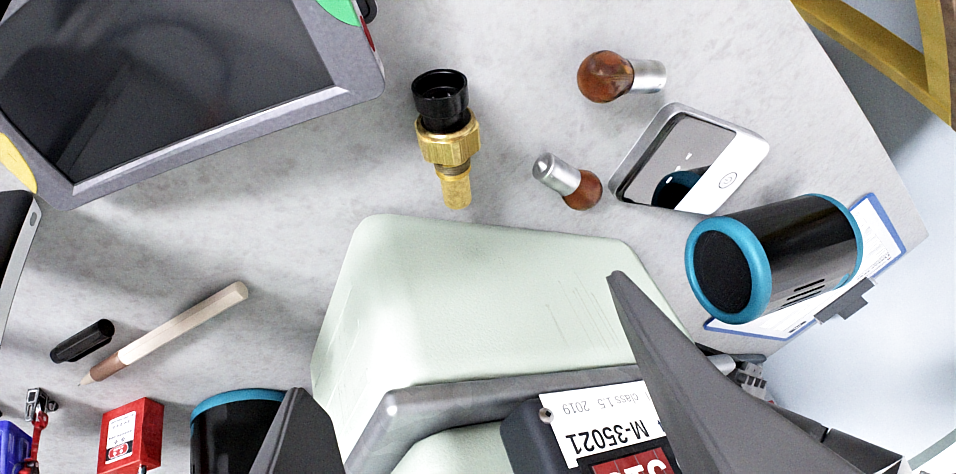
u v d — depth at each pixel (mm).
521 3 177
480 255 233
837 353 705
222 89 142
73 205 158
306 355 312
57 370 243
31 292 197
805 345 747
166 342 241
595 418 163
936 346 591
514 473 157
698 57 224
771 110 273
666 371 60
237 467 280
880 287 669
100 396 274
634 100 233
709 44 220
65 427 287
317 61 142
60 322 217
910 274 636
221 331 265
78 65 123
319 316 284
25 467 219
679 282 415
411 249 214
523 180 251
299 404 86
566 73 208
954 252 589
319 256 245
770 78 251
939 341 589
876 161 371
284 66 141
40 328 215
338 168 208
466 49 184
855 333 688
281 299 261
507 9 177
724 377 56
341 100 152
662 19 201
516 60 195
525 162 242
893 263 633
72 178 152
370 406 186
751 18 215
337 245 244
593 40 199
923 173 637
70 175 151
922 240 607
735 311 324
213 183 192
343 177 212
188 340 262
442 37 177
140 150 151
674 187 277
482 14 175
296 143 191
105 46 121
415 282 200
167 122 146
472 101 204
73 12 111
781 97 267
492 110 211
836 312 653
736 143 264
